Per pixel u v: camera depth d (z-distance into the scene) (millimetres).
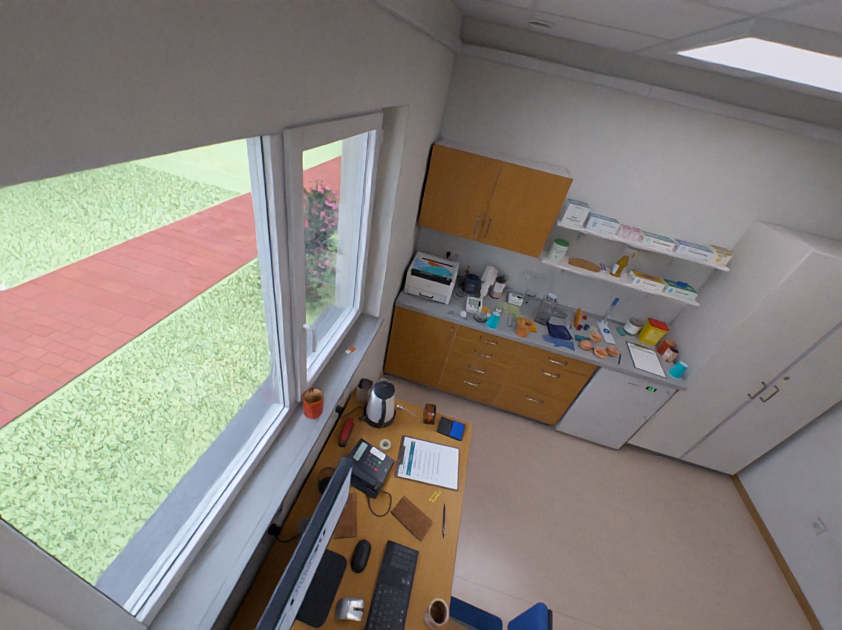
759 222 2121
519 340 2390
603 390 2488
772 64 1163
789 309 1922
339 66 779
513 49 1996
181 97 425
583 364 2402
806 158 1942
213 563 1006
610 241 2466
